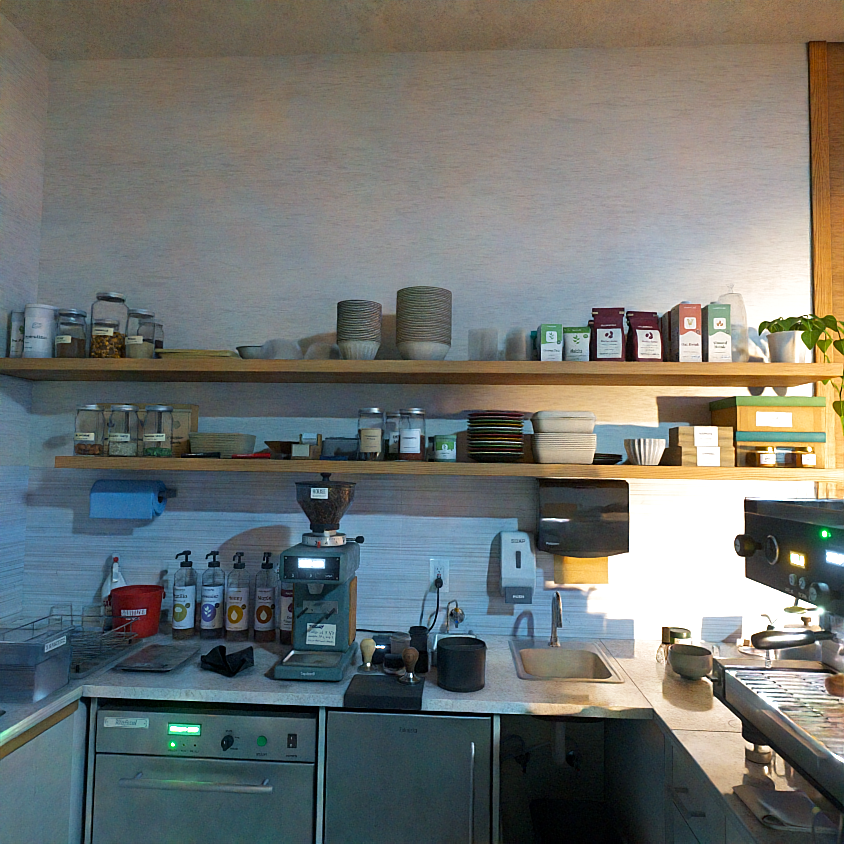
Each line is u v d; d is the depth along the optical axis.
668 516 2.235
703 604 2.210
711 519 2.225
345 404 2.341
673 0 2.117
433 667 1.873
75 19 2.256
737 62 2.327
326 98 2.415
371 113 2.401
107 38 2.356
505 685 1.731
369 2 2.149
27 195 2.377
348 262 2.372
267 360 2.061
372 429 2.051
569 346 2.041
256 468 2.042
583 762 2.214
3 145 2.250
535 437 2.032
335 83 2.416
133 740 1.689
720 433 1.975
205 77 2.450
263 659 1.922
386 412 2.209
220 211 2.414
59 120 2.476
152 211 2.431
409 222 2.367
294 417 2.349
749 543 1.312
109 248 2.432
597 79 2.355
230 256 2.401
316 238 2.385
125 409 2.109
